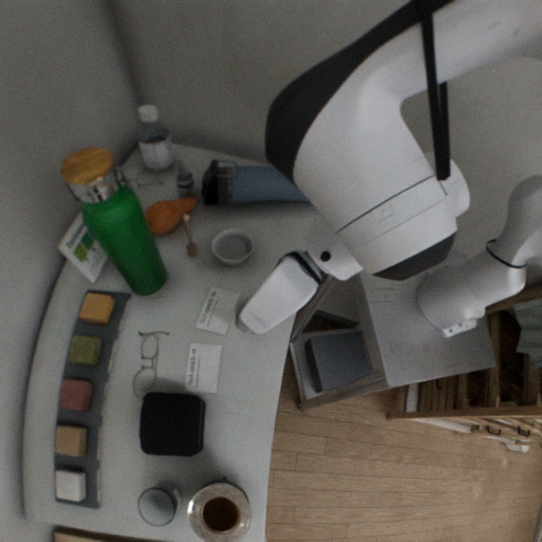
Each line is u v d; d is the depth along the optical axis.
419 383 1.461
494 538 2.310
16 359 0.166
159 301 0.313
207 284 0.351
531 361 0.756
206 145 0.281
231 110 0.212
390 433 1.582
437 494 1.825
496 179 0.353
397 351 0.505
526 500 2.608
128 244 0.171
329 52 0.128
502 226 0.497
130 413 0.310
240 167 0.266
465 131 0.254
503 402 0.920
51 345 0.214
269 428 0.433
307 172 0.103
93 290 0.237
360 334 1.165
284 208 0.393
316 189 0.115
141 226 0.169
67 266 0.202
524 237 0.263
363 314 0.496
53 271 0.186
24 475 0.199
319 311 1.238
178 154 0.249
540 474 2.763
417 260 0.151
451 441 1.858
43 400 0.217
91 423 0.267
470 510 2.047
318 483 1.376
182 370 0.350
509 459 2.314
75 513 0.257
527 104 0.160
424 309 0.524
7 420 0.166
